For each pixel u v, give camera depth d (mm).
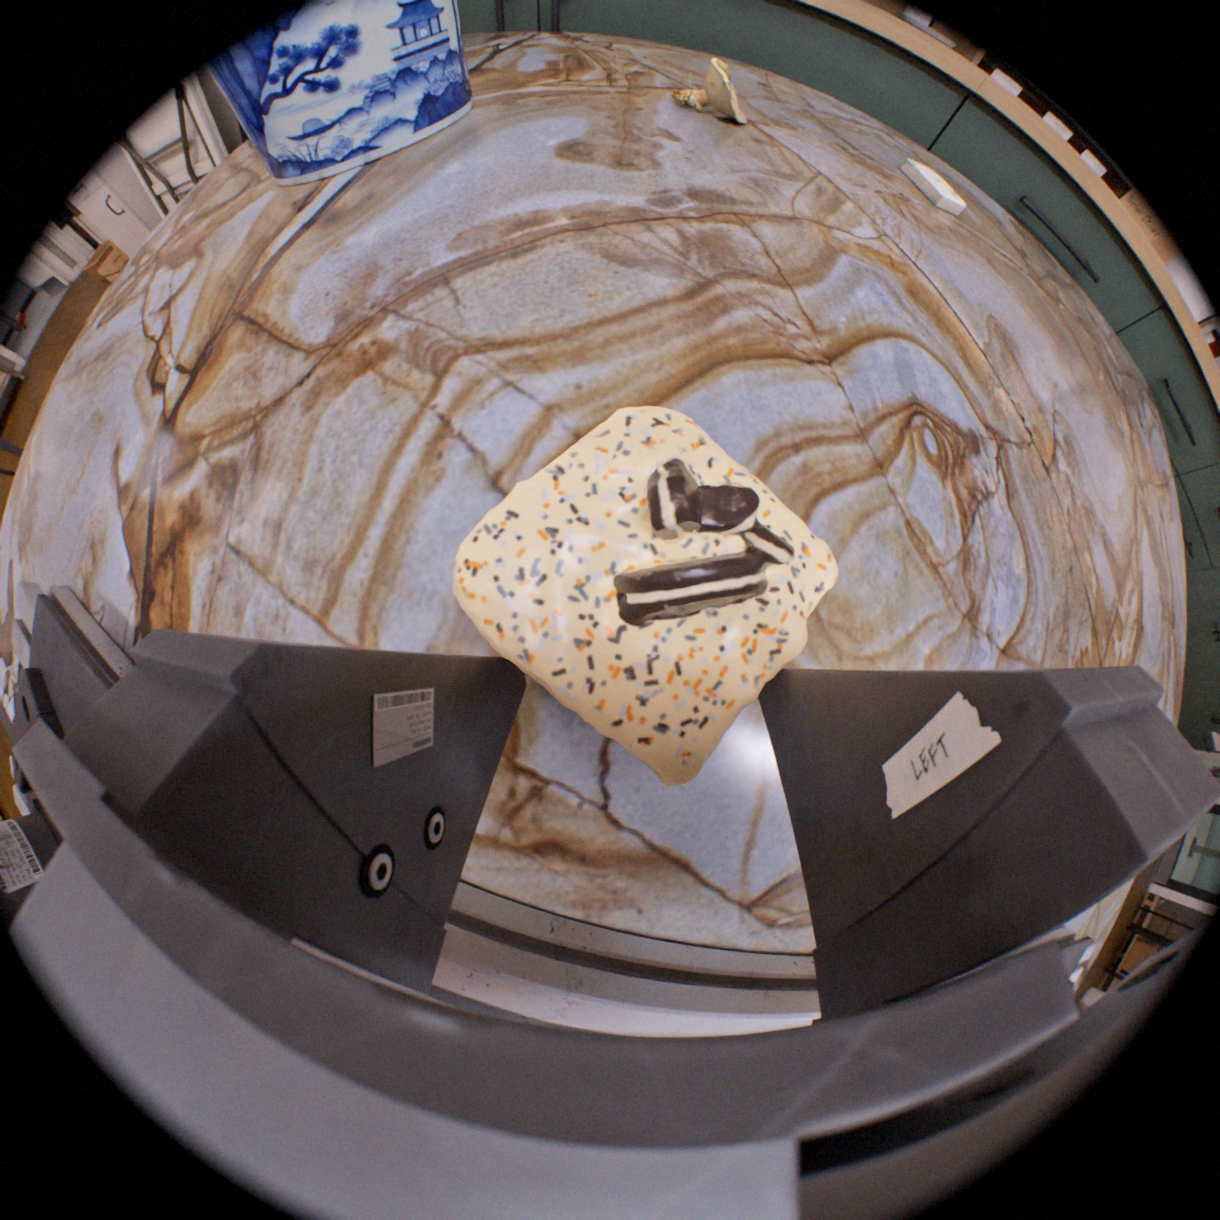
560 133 151
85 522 116
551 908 125
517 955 96
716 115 164
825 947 51
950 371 154
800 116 175
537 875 126
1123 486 171
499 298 138
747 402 142
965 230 176
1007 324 166
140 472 122
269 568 126
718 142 159
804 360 145
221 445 127
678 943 127
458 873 69
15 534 105
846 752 60
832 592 139
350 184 140
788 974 113
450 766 69
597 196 146
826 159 167
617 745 131
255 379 130
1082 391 173
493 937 107
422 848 56
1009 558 148
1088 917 144
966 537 146
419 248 138
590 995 87
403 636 128
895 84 151
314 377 131
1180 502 336
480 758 84
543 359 138
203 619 122
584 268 142
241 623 124
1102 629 155
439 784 64
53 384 113
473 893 118
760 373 143
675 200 149
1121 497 169
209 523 125
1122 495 170
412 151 144
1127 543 166
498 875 125
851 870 50
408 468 132
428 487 132
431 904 56
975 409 153
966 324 160
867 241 158
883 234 161
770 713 103
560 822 128
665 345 141
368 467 131
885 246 159
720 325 144
